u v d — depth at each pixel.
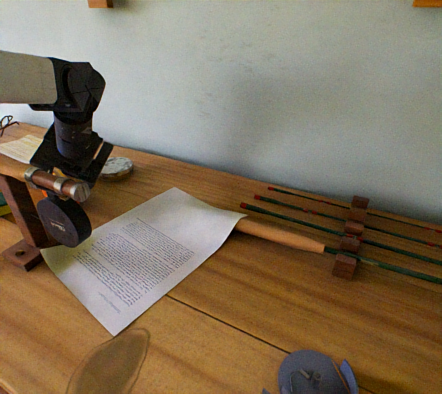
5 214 0.593
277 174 0.697
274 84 0.599
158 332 0.378
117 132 0.888
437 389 0.319
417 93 0.495
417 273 0.415
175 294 0.427
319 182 0.656
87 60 0.806
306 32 0.528
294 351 0.356
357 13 0.481
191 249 0.503
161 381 0.329
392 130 0.539
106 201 0.628
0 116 1.162
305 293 0.426
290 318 0.393
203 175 0.718
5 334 0.378
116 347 0.361
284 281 0.444
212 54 0.631
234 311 0.402
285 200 0.625
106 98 0.842
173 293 0.428
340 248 0.476
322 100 0.571
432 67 0.469
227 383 0.327
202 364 0.344
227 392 0.319
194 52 0.648
